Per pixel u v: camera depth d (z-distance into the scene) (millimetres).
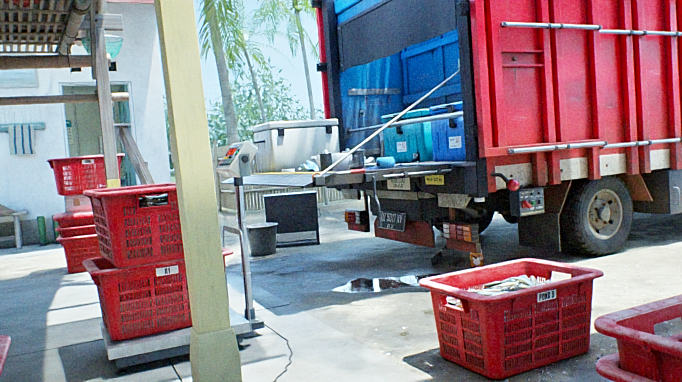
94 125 11206
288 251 5348
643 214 5943
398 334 2698
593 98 3747
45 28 4145
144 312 2512
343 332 2793
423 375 2187
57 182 4940
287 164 4482
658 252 4045
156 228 2454
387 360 2374
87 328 3215
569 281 2153
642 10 4032
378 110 5349
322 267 4457
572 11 3678
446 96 4872
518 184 3462
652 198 4356
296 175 3584
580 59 3716
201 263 1691
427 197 3992
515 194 3610
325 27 5128
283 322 3042
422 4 3918
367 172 3264
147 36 8002
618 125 4026
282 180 3579
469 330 2144
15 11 3643
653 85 4170
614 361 1136
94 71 4271
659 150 4210
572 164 3847
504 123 3408
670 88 4207
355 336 2717
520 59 3506
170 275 2667
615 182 4072
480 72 3326
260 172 4716
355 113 5250
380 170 3299
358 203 9841
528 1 3523
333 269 4347
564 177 3819
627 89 3995
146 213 2430
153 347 2459
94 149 11216
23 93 7380
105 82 4350
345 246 5382
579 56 3712
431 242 4040
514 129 3499
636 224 5339
